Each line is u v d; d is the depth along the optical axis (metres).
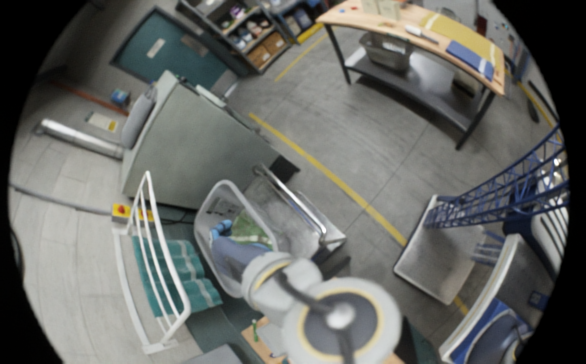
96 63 0.746
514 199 0.173
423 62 0.980
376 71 1.198
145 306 0.451
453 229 0.852
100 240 0.461
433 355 0.555
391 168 1.315
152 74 1.611
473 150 0.935
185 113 0.709
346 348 0.057
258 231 0.890
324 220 1.355
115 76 1.137
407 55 0.856
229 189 0.849
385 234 1.250
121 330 0.280
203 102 0.734
